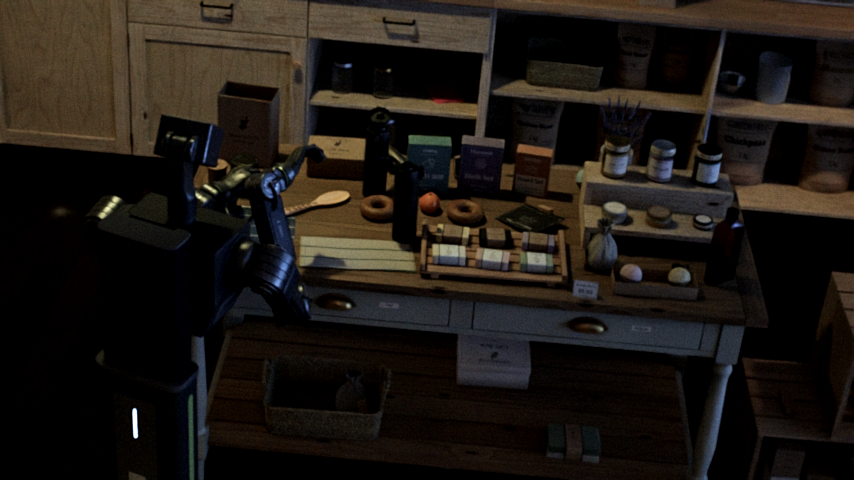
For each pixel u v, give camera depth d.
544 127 5.687
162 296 3.082
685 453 4.140
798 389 4.205
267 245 3.205
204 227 3.216
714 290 3.755
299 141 5.581
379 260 3.757
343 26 5.324
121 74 5.480
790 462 4.171
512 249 3.816
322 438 4.082
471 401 4.275
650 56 5.521
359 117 6.043
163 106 5.548
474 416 4.216
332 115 6.041
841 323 4.004
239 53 5.414
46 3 5.357
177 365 3.181
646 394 4.365
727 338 3.720
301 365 4.229
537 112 5.679
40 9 5.371
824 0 5.400
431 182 4.052
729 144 5.689
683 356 4.485
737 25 5.197
